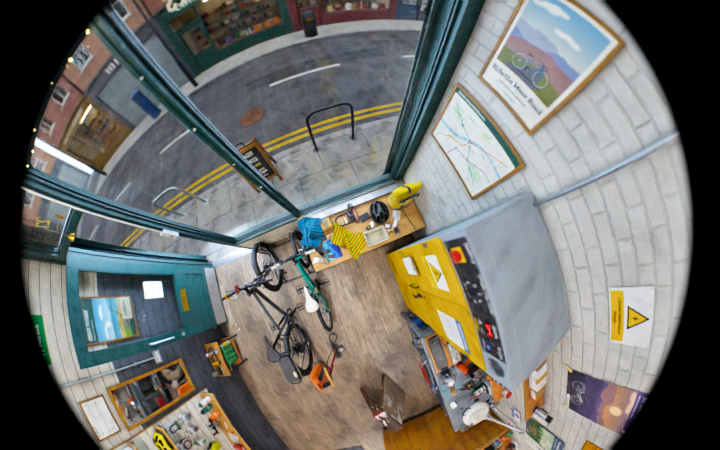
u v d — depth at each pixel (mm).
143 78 173
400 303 2132
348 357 1964
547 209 496
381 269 2237
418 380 1859
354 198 1871
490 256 499
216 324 1789
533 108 379
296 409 1731
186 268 1648
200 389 1092
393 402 1502
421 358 1758
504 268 488
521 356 403
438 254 771
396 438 1356
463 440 933
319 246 1714
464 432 1040
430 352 1198
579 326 348
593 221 290
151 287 1051
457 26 379
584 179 293
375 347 1997
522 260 492
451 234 609
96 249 535
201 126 478
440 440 1080
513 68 354
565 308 431
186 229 1067
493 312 465
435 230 1644
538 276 475
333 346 1830
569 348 382
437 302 978
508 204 543
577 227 366
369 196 1877
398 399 1598
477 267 507
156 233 2350
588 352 261
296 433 1594
